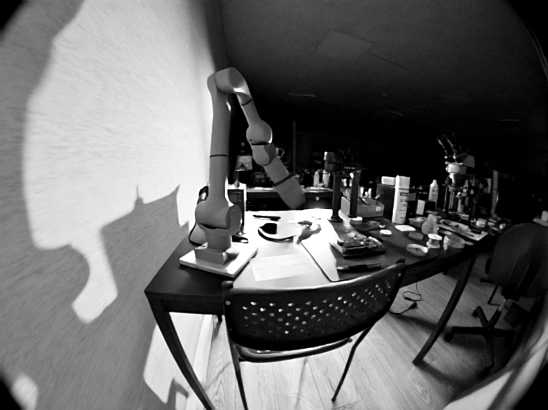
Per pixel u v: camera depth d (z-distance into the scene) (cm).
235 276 40.4
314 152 843.8
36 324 8.1
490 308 66.4
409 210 80.3
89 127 22.7
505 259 38.9
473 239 48.4
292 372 72.2
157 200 55.3
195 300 33.2
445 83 184.0
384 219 82.6
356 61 210.7
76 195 21.3
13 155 7.6
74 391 7.9
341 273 40.4
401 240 56.5
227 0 106.6
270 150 63.4
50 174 15.1
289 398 56.9
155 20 33.0
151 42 35.9
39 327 8.4
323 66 242.7
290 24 148.0
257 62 240.8
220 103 41.4
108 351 21.1
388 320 99.0
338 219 81.7
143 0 22.9
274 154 66.7
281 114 558.7
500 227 52.2
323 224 78.0
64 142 17.2
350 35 150.1
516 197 268.8
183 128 78.1
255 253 52.2
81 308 18.5
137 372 27.0
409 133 612.5
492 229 54.4
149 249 48.1
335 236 63.7
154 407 25.6
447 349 57.7
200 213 45.3
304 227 74.5
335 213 82.2
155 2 28.2
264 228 70.9
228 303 29.3
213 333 98.0
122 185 35.9
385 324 96.2
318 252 51.9
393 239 58.0
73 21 8.6
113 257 31.0
